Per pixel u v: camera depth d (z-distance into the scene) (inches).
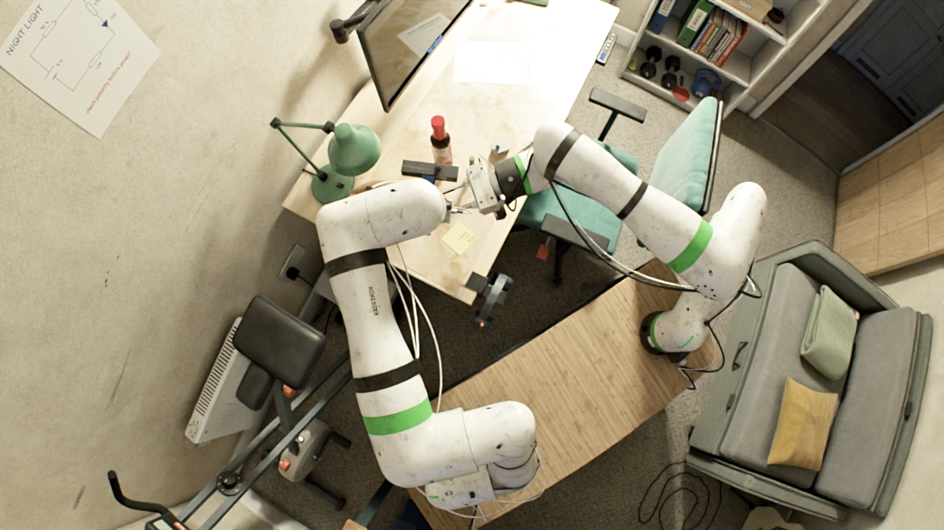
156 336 34.00
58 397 22.00
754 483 43.47
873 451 37.74
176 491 45.33
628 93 83.47
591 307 49.73
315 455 57.58
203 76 26.76
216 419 45.25
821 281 56.16
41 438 19.94
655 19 64.72
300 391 68.78
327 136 48.49
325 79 43.12
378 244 25.65
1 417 15.10
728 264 25.96
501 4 54.02
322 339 34.61
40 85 13.27
